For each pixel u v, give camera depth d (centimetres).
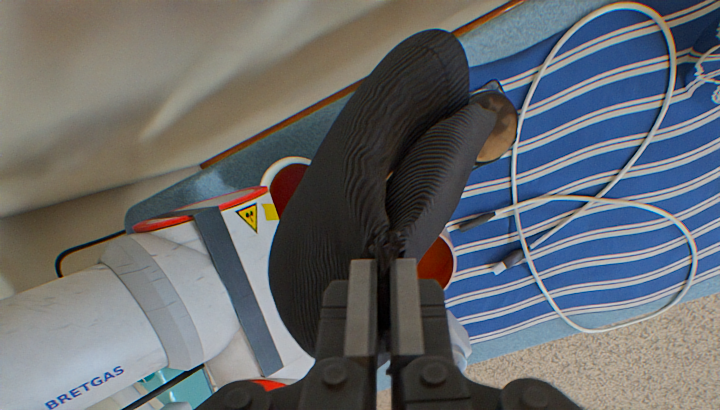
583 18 37.9
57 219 68.1
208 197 49.7
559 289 52.8
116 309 29.6
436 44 16.1
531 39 39.3
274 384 38.2
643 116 42.0
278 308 16.6
